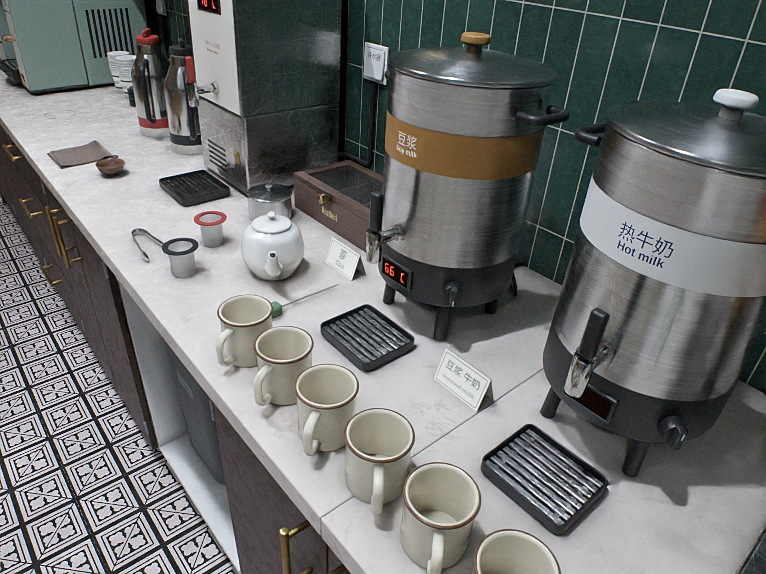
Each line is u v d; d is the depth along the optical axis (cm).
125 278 104.7
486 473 69.7
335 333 91.4
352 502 66.2
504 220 81.6
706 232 51.3
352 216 117.6
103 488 166.9
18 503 160.1
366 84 137.7
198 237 119.7
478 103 70.5
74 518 157.5
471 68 71.6
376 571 59.0
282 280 107.0
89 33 210.4
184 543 153.7
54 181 140.9
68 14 202.8
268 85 126.0
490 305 100.3
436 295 87.2
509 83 69.3
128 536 154.2
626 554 62.1
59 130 175.3
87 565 146.0
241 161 133.2
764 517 67.0
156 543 153.0
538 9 96.0
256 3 115.3
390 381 84.7
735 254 51.4
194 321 94.4
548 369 74.0
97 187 139.0
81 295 181.6
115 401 197.9
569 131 99.2
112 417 191.3
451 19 111.2
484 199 78.1
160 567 147.2
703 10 76.5
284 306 99.8
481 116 71.4
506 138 73.7
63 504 161.1
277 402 78.5
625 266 57.9
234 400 79.3
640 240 55.5
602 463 73.3
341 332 91.7
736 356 59.1
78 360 214.9
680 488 70.3
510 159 75.8
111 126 181.0
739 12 73.2
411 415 78.9
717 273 52.8
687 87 81.6
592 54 91.2
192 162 157.0
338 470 70.0
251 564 114.3
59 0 198.8
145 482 169.9
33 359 213.6
